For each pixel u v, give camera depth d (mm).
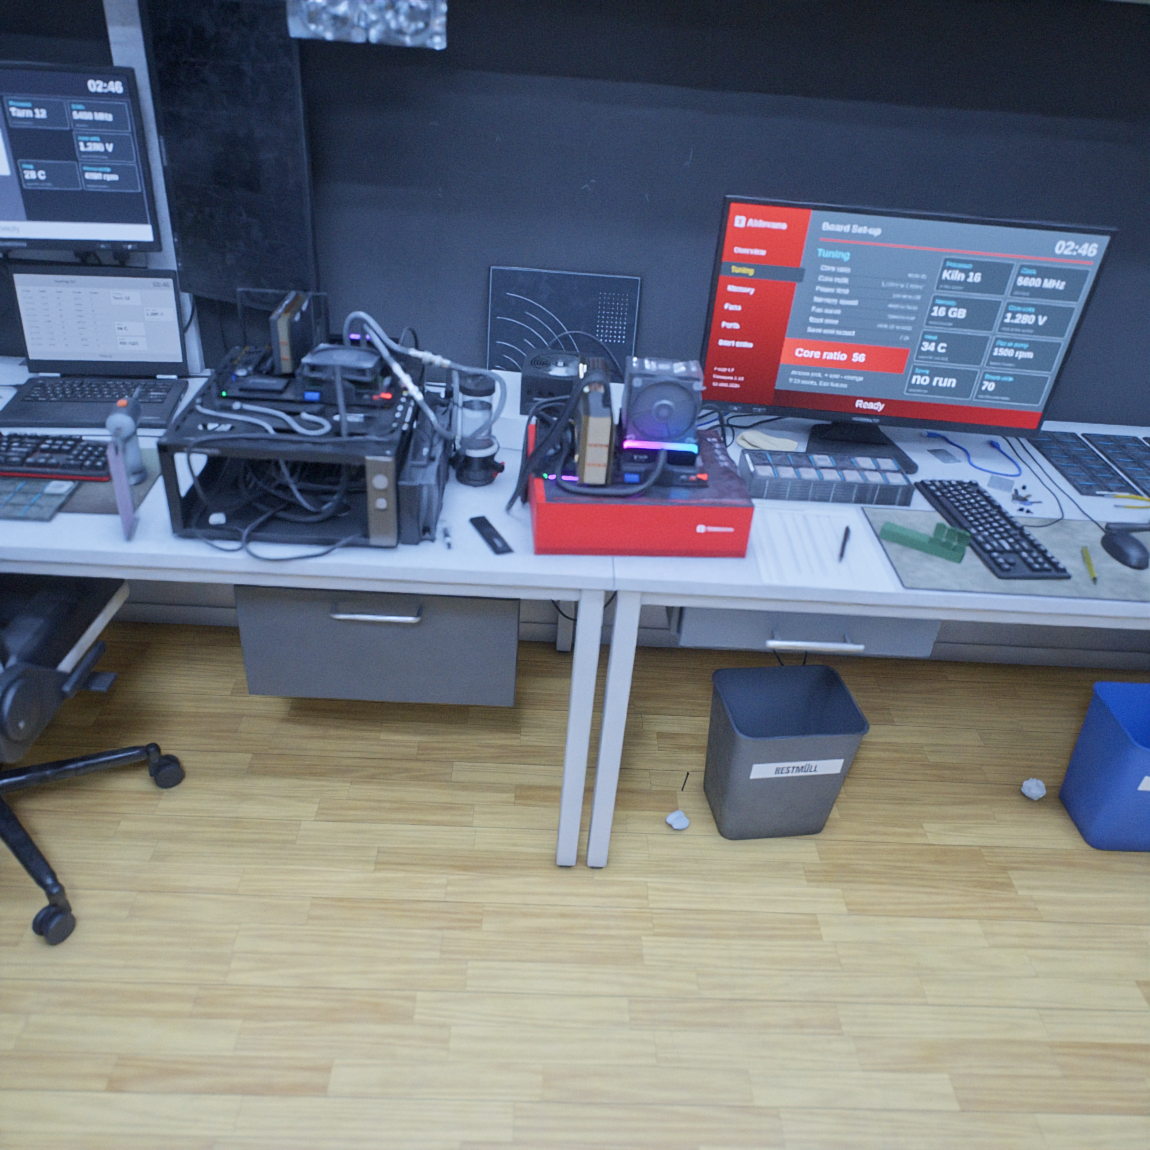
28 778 1944
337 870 1974
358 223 2063
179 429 1550
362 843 2037
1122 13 1874
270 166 1818
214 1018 1688
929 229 1801
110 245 1953
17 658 1601
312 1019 1700
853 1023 1769
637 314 2154
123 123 1841
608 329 2165
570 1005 1758
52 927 1756
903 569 1693
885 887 2039
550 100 1940
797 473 1894
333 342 1836
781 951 1888
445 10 1852
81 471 1733
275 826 2059
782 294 1888
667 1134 1578
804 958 1878
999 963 1901
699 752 2347
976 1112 1646
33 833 1997
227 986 1741
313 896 1916
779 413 2036
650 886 1997
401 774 2213
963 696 2607
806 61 1910
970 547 1768
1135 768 2019
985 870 2099
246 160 1830
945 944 1929
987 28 1884
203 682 2431
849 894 2017
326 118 1951
